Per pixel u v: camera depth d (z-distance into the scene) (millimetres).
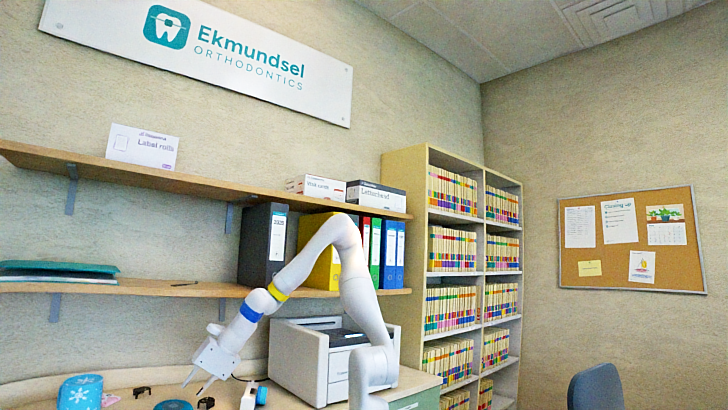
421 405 1381
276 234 1242
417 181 1793
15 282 731
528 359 2269
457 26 2215
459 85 2722
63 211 1018
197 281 1193
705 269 1600
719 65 1673
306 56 1736
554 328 2174
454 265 1877
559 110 2374
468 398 1877
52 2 1024
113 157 958
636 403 1724
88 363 1011
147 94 1237
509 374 2332
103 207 1104
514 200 2455
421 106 2349
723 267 1553
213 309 1329
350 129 1907
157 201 1235
